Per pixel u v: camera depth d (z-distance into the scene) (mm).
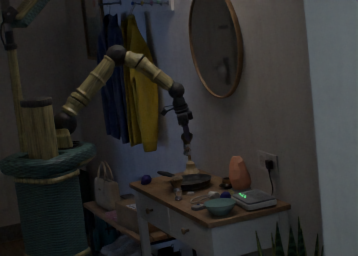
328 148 1629
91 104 6081
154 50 4775
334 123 1595
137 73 4714
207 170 4376
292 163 3547
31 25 6202
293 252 3270
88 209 5332
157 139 4825
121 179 5730
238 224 3528
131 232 4664
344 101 1551
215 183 4091
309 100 3337
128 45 4777
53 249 3692
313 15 1597
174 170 4803
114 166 5825
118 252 5230
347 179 1585
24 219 3759
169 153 4830
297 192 3549
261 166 3792
